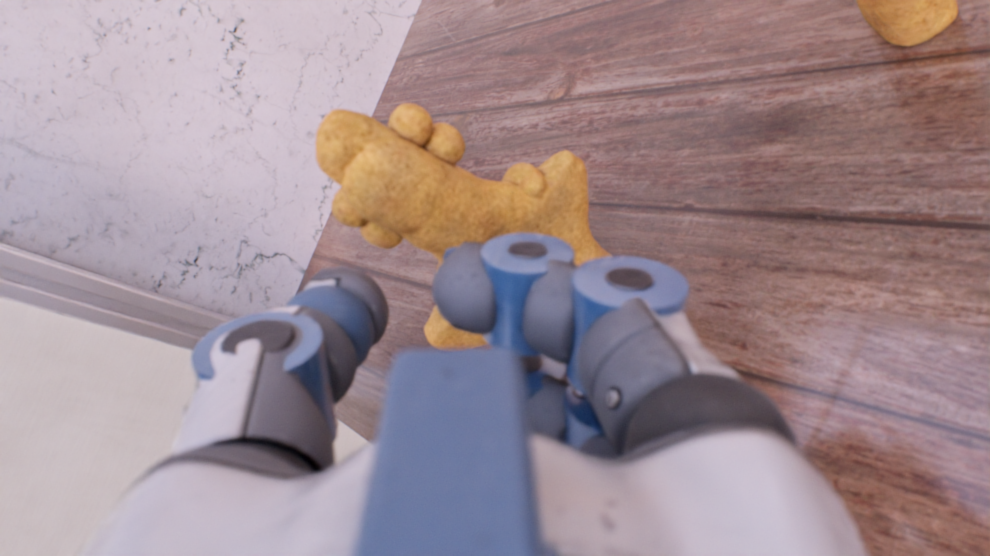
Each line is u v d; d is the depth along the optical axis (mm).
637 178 290
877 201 208
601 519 64
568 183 202
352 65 520
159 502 72
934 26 209
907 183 203
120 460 1039
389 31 538
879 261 201
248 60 466
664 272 122
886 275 198
